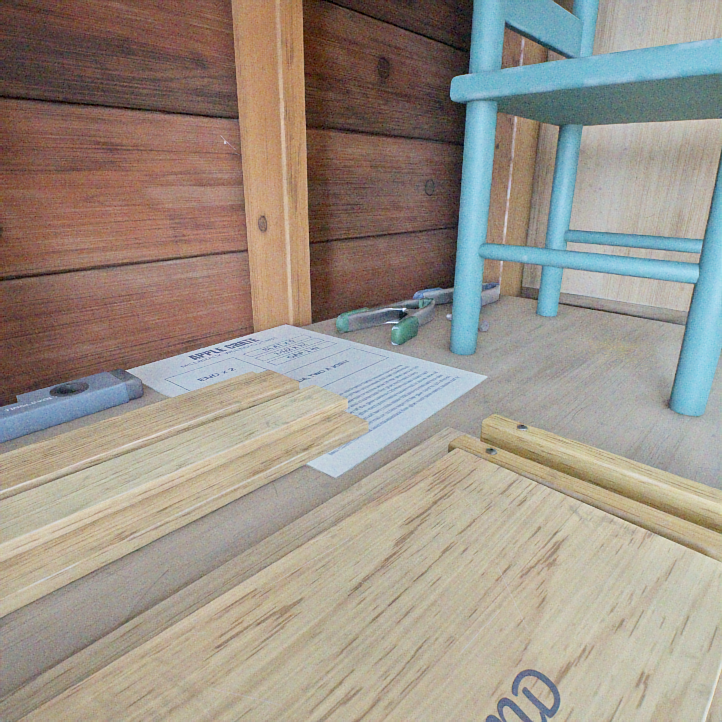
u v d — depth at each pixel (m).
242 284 0.665
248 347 0.531
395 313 0.635
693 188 0.655
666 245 0.552
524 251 0.445
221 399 0.362
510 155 0.731
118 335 0.557
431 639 0.136
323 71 0.675
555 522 0.184
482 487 0.206
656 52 0.325
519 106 0.460
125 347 0.567
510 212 0.765
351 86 0.719
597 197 0.742
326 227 0.754
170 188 0.561
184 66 0.536
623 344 0.552
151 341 0.589
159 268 0.574
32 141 0.452
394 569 0.162
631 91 0.376
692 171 0.651
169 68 0.525
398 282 0.919
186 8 0.522
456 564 0.164
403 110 0.814
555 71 0.372
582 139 0.735
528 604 0.148
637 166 0.694
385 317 0.621
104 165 0.504
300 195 0.591
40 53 0.438
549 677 0.125
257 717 0.115
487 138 0.441
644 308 0.736
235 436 0.309
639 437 0.347
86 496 0.249
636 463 0.238
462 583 0.156
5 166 0.442
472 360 0.499
